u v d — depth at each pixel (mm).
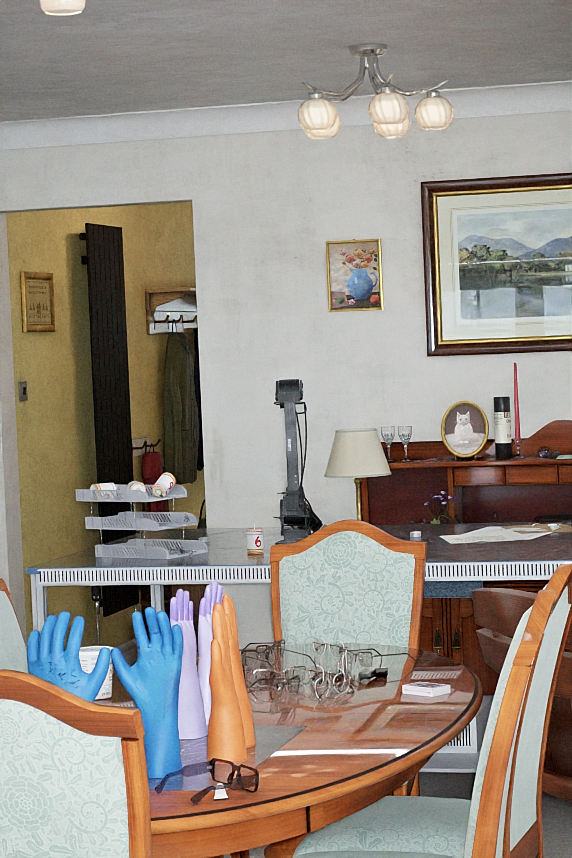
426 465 7852
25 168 8473
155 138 8321
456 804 4614
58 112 8143
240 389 8296
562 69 7472
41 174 8458
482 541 6833
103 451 9503
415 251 8090
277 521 8287
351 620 5677
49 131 8416
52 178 8447
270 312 8248
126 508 9787
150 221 10588
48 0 4069
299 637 5702
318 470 8234
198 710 4258
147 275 10514
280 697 4709
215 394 8322
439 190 8028
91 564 6625
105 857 3343
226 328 8297
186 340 10750
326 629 5687
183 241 11131
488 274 8009
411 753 4029
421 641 7676
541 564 6160
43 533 9005
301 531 6397
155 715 3877
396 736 4188
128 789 3287
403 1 5818
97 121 8337
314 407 8224
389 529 7407
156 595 7786
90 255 9407
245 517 8319
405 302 8110
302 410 8237
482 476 7823
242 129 8230
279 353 8248
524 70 7455
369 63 6646
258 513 8305
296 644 5528
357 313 8160
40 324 9006
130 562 6636
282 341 8242
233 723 3986
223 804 3633
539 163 7952
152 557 6728
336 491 8220
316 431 8227
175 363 10639
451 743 6576
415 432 8128
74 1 4071
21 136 8455
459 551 6546
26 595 8792
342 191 8149
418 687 4659
